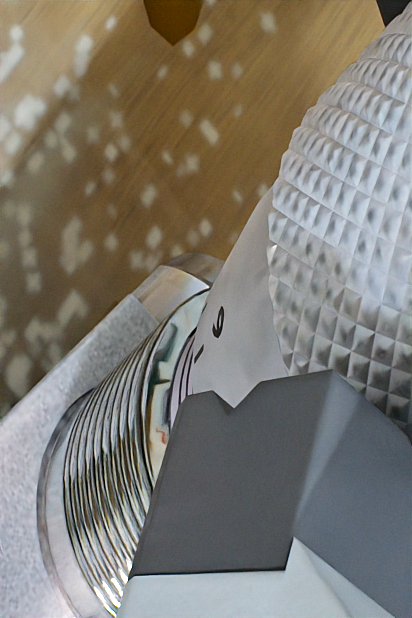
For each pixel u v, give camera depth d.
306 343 0.100
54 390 0.149
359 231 0.094
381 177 0.092
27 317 0.184
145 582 0.094
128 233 0.193
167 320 0.130
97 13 0.199
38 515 0.145
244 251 0.112
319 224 0.098
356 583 0.087
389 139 0.092
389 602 0.089
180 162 0.199
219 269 0.167
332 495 0.087
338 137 0.098
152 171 0.197
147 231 0.195
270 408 0.091
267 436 0.090
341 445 0.088
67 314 0.186
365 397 0.097
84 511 0.137
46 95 0.193
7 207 0.186
